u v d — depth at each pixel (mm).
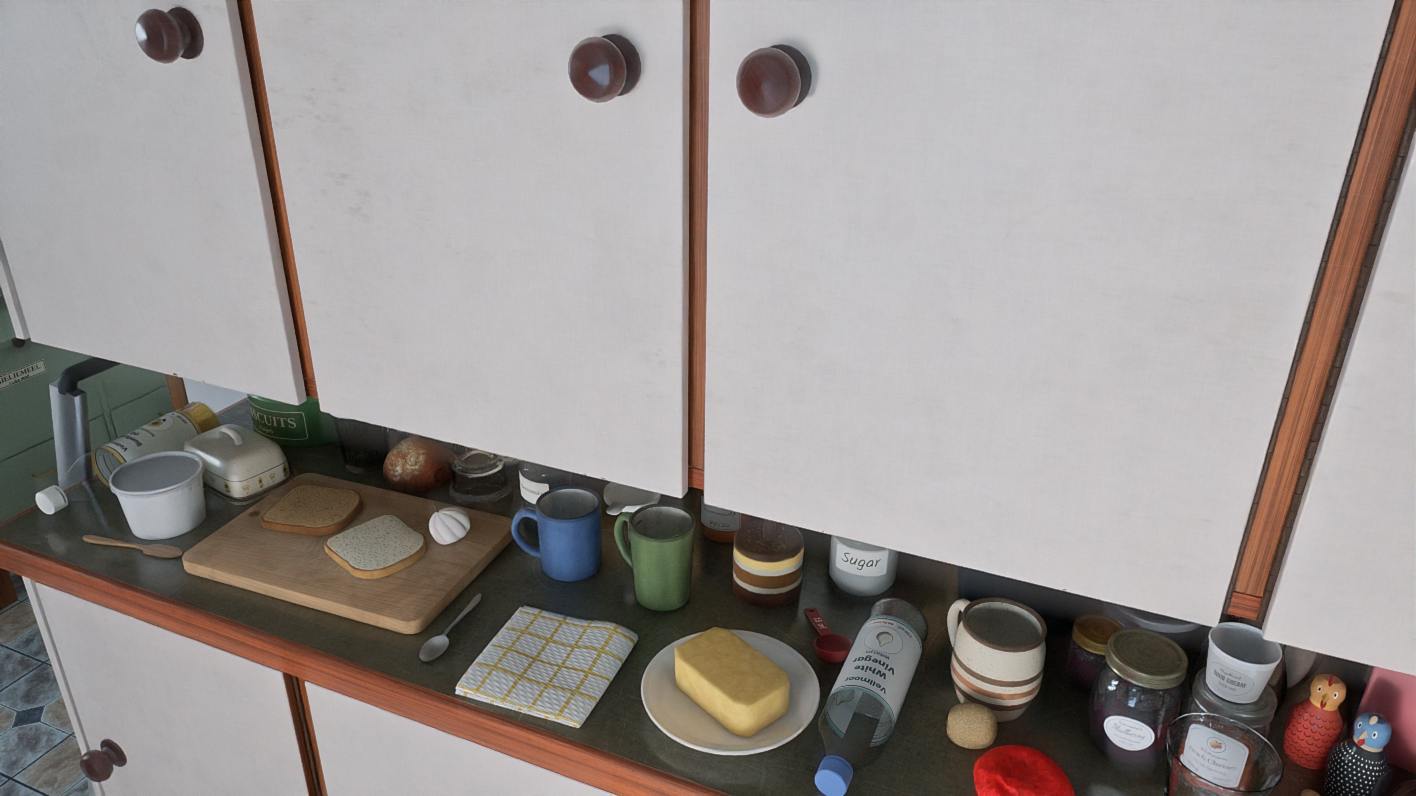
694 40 834
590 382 990
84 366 1446
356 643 1174
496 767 1148
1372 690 1006
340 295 1080
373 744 1230
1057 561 862
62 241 1234
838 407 889
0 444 2963
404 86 942
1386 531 745
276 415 1573
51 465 3120
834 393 885
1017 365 809
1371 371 707
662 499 1463
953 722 1021
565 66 867
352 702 1213
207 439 1475
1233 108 679
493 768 1151
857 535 934
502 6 869
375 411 1128
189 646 1313
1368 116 661
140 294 1213
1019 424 827
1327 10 637
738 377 919
